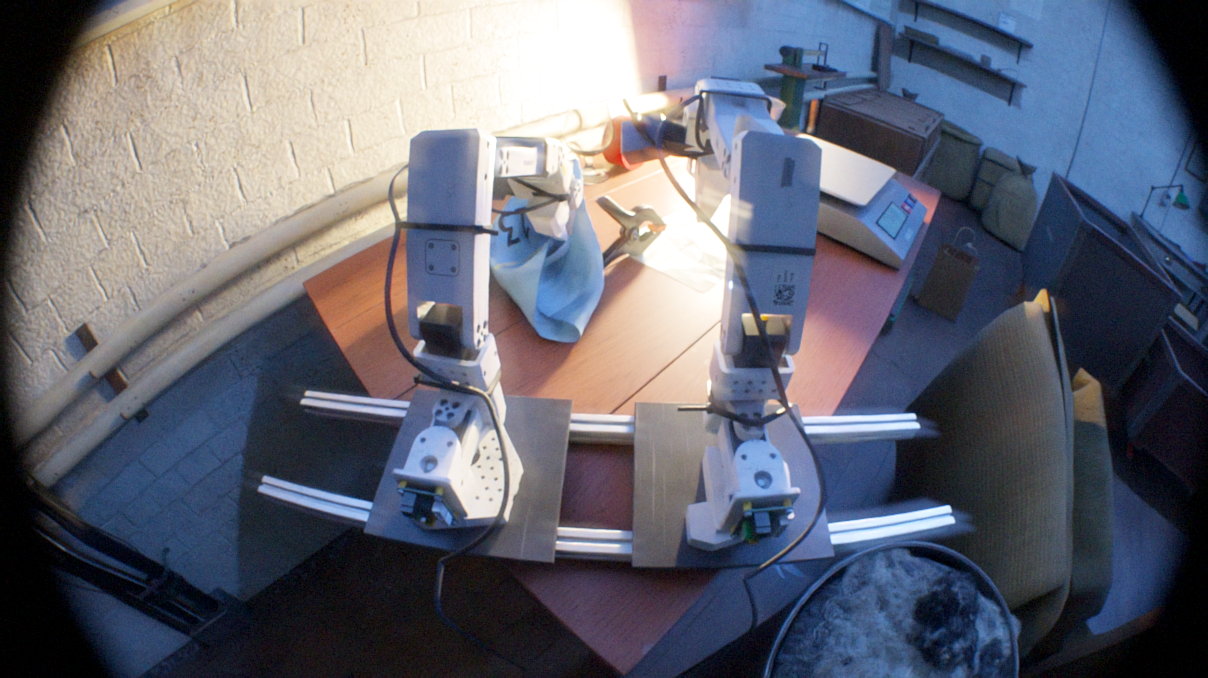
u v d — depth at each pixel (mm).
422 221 266
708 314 552
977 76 2449
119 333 375
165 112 348
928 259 2163
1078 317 1168
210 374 593
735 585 974
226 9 341
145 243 407
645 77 1100
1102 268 998
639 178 865
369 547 1004
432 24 633
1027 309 637
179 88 349
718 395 308
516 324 534
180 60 325
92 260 323
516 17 745
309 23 468
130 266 394
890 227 661
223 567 710
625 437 406
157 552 532
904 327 1710
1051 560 403
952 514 655
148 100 312
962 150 2631
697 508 318
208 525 657
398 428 415
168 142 376
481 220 268
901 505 845
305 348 753
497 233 246
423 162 254
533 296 500
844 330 533
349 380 871
